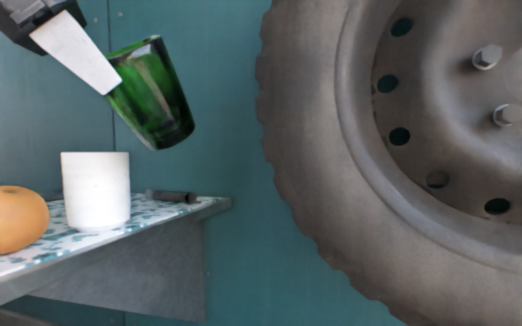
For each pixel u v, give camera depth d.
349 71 0.310
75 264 0.276
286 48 0.311
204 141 0.619
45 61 0.766
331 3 0.297
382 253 0.294
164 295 0.513
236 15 0.571
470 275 0.274
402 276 0.289
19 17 0.181
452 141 0.291
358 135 0.312
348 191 0.305
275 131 0.327
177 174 0.649
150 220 0.399
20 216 0.261
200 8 0.597
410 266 0.287
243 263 0.610
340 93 0.309
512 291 0.263
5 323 0.903
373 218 0.299
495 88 0.290
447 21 0.284
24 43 0.213
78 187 0.327
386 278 0.294
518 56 0.287
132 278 0.441
